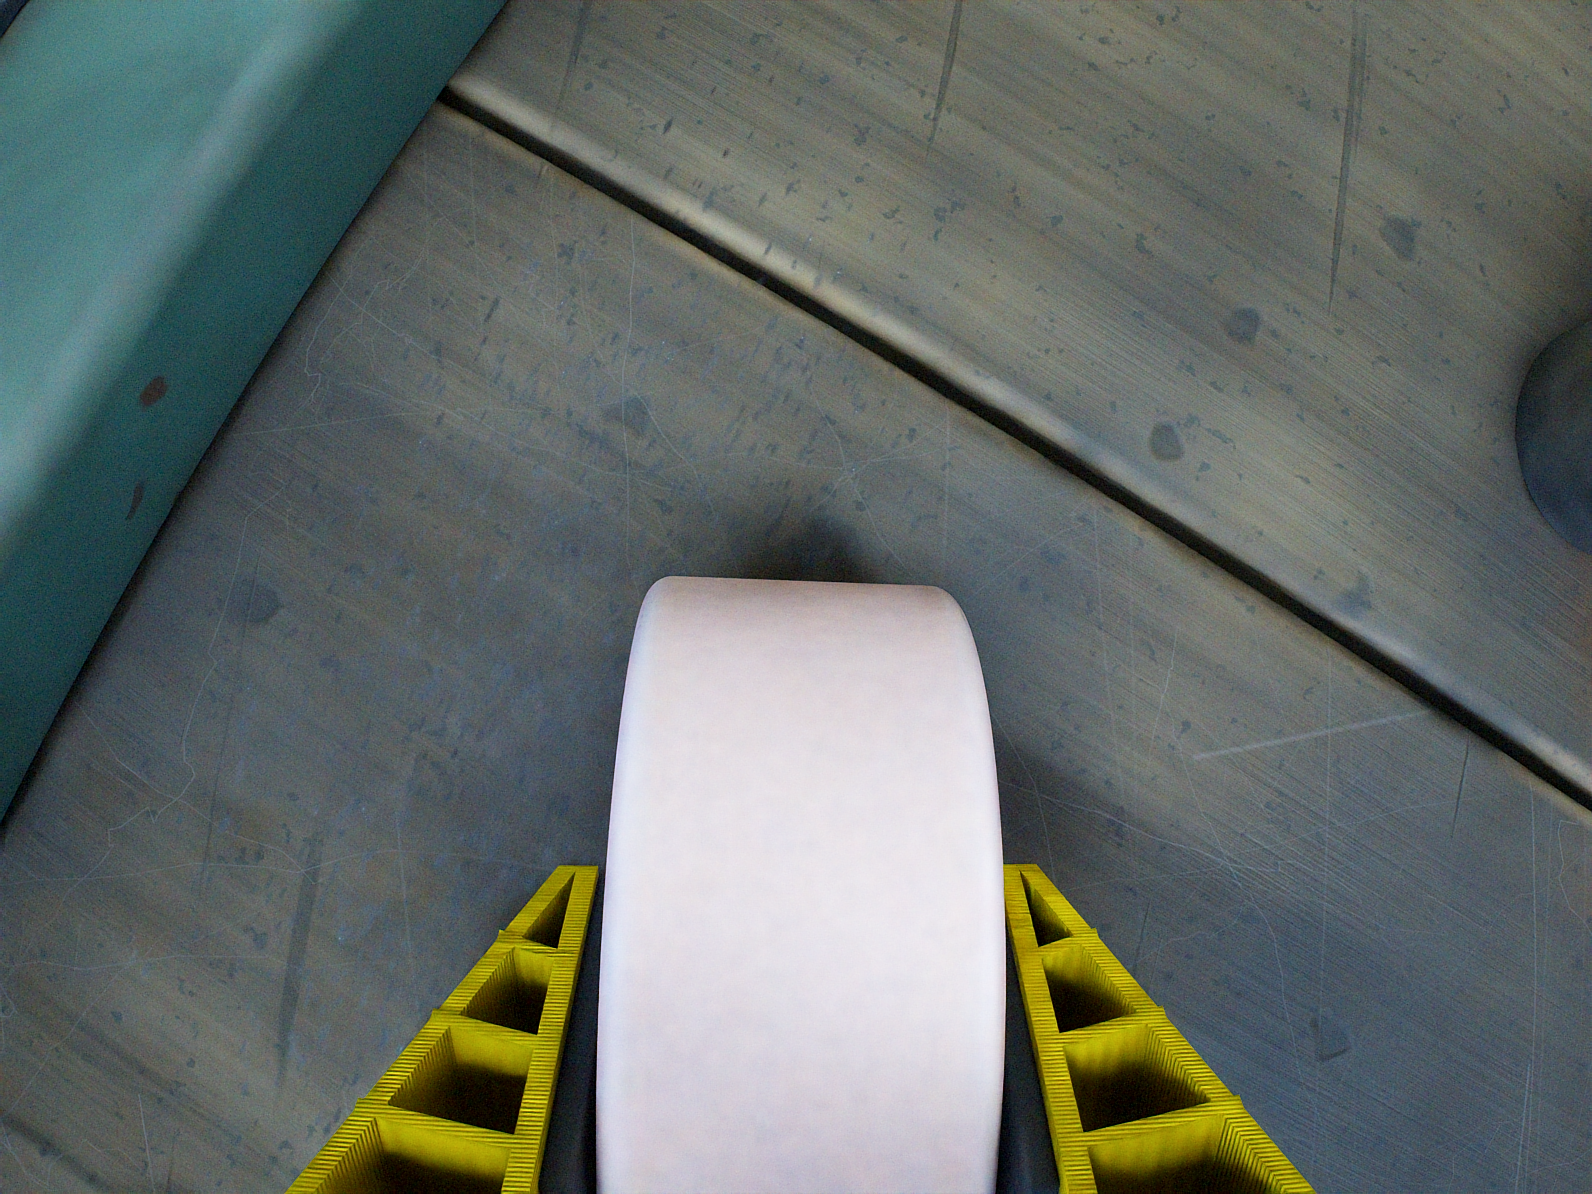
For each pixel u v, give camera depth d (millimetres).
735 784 88
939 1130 81
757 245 155
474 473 151
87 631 140
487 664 150
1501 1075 152
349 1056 146
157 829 147
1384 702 154
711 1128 81
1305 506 155
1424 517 156
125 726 147
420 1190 81
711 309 154
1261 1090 150
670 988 82
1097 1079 89
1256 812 153
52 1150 143
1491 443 157
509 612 150
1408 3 160
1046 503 154
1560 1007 153
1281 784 153
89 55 116
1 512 114
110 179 115
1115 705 153
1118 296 156
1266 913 152
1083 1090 89
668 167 154
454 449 151
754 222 154
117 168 115
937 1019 82
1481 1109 151
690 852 85
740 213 154
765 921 84
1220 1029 151
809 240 154
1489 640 155
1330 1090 151
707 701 93
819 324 155
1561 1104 152
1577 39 161
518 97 154
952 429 154
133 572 143
